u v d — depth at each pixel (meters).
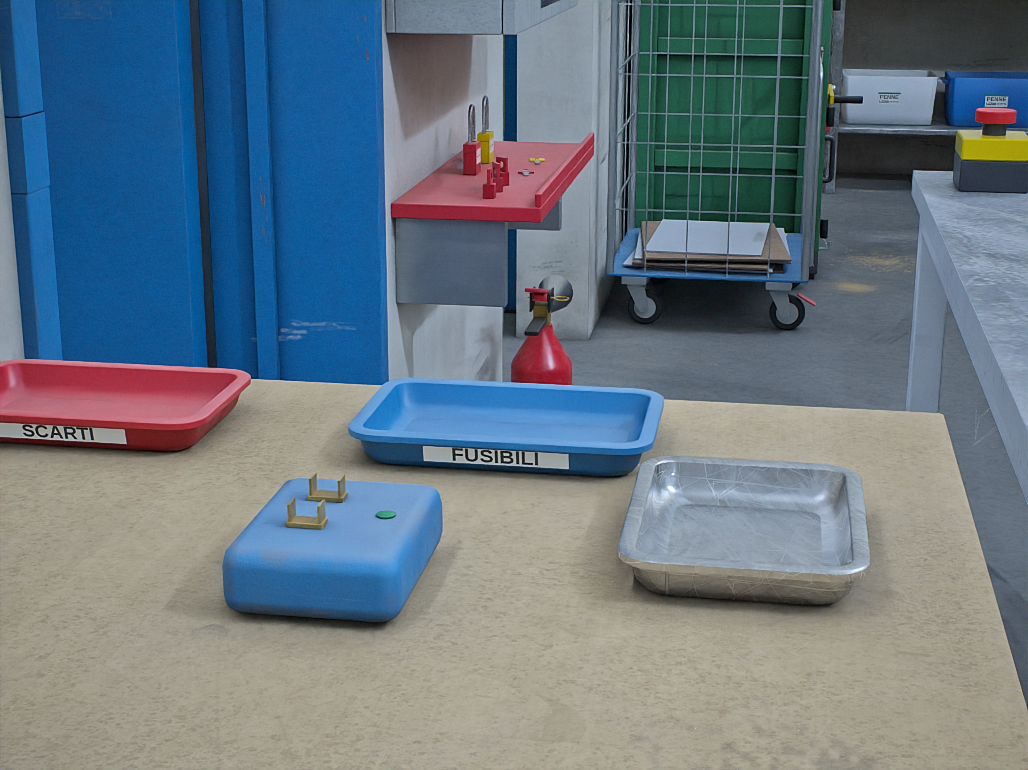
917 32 7.144
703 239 4.851
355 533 0.636
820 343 4.524
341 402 0.904
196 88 2.358
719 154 5.224
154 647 0.608
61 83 2.034
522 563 0.685
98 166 2.055
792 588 0.636
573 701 0.567
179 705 0.564
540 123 4.404
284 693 0.573
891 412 0.888
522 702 0.567
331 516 0.653
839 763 0.527
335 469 0.798
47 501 0.754
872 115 6.843
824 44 5.068
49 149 2.062
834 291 5.125
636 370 4.261
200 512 0.741
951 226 1.494
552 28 4.330
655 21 5.132
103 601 0.647
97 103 2.032
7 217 1.102
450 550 0.699
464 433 0.842
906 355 4.407
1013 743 0.540
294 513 0.646
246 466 0.801
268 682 0.581
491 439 0.779
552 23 4.326
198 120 2.371
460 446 0.786
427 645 0.610
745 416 0.881
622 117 4.774
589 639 0.615
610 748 0.536
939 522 0.731
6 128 1.092
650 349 4.460
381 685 0.579
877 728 0.549
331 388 0.929
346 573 0.614
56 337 1.158
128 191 2.056
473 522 0.730
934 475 0.791
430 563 0.685
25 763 0.526
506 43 4.627
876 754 0.533
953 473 0.794
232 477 0.786
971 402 3.996
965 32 7.112
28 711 0.560
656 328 4.679
